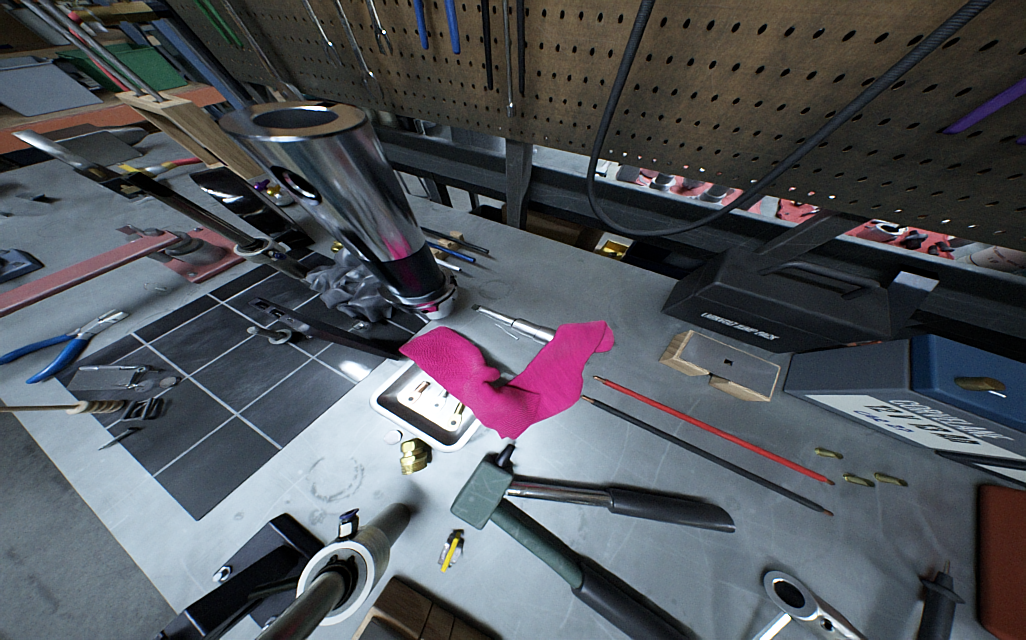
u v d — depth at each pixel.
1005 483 0.226
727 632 0.177
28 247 0.402
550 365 0.277
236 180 0.304
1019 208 0.250
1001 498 0.209
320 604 0.120
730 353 0.266
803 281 0.242
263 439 0.244
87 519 0.863
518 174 0.454
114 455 0.237
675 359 0.265
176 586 0.189
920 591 0.188
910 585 0.190
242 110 0.111
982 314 0.350
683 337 0.284
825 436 0.248
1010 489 0.210
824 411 0.262
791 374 0.278
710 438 0.247
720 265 0.258
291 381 0.277
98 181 0.437
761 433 0.249
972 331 0.395
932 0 0.165
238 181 0.305
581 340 0.276
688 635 0.176
